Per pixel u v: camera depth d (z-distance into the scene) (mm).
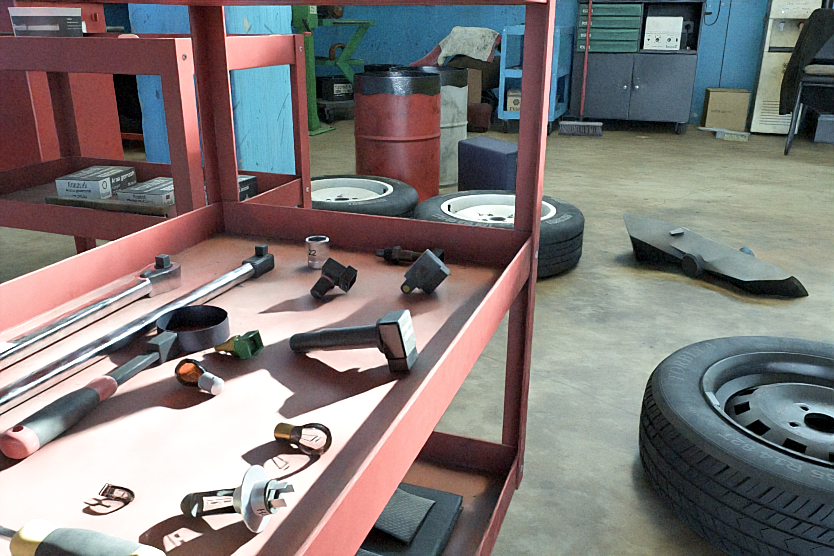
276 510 451
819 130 4795
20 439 518
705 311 1974
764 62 4931
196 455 533
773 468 990
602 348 1747
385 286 875
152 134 1820
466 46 5393
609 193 3331
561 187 3447
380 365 674
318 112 6227
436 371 559
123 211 1308
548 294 2091
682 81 4899
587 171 3821
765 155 4319
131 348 706
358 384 639
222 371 661
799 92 4161
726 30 5271
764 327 1872
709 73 5519
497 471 1067
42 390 615
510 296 812
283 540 446
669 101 4970
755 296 2084
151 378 647
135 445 545
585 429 1399
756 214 2980
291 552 436
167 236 969
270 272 921
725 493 1026
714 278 2230
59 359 637
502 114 5009
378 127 2919
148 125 1816
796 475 974
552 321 1903
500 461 1060
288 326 759
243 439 554
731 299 2061
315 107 5078
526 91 871
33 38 1141
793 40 4921
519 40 5932
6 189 1542
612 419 1434
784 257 2434
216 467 519
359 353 698
